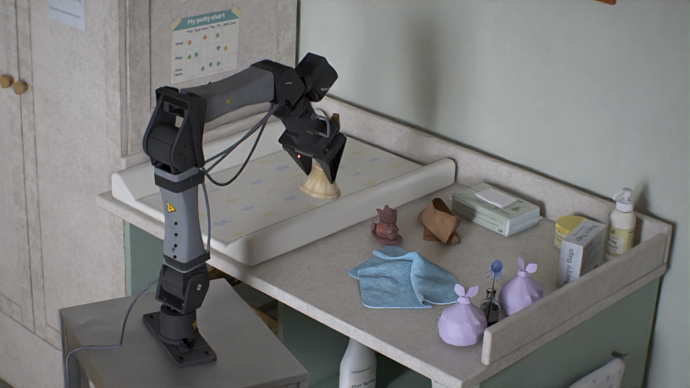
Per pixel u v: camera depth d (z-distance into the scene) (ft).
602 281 8.186
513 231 9.069
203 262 7.601
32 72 10.381
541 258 8.782
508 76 9.433
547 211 9.331
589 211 9.071
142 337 7.817
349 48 10.469
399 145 10.172
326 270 8.501
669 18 8.379
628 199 8.621
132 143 9.814
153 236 9.839
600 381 8.390
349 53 10.484
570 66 9.030
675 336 9.014
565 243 8.282
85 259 10.571
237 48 10.305
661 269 8.763
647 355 9.227
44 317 11.278
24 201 10.983
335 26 10.511
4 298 11.702
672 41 8.410
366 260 8.636
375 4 10.145
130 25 9.444
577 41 8.933
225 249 8.599
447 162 9.710
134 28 9.480
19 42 10.380
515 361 7.706
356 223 9.105
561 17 8.971
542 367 8.051
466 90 9.744
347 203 8.990
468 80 9.704
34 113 10.522
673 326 9.004
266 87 7.583
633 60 8.659
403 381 9.226
